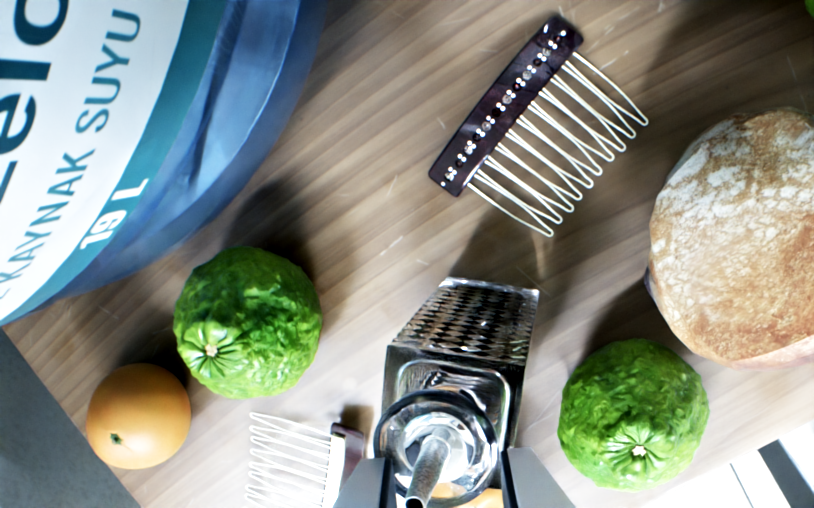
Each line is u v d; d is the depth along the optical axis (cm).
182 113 16.9
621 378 27.7
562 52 25.8
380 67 26.2
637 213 29.4
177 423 29.8
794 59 26.5
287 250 29.5
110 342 30.9
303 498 34.6
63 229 15.3
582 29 25.9
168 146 17.4
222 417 32.9
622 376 27.7
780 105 27.4
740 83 27.0
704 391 30.0
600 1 25.4
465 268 30.3
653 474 27.5
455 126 27.5
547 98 26.6
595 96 27.1
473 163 27.5
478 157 27.4
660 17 25.7
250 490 34.4
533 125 27.6
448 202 28.9
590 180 28.1
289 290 26.4
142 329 30.7
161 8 13.4
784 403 33.6
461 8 25.3
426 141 27.7
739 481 118.9
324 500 34.6
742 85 27.0
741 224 24.6
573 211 29.3
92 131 13.5
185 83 16.1
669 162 28.5
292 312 26.4
